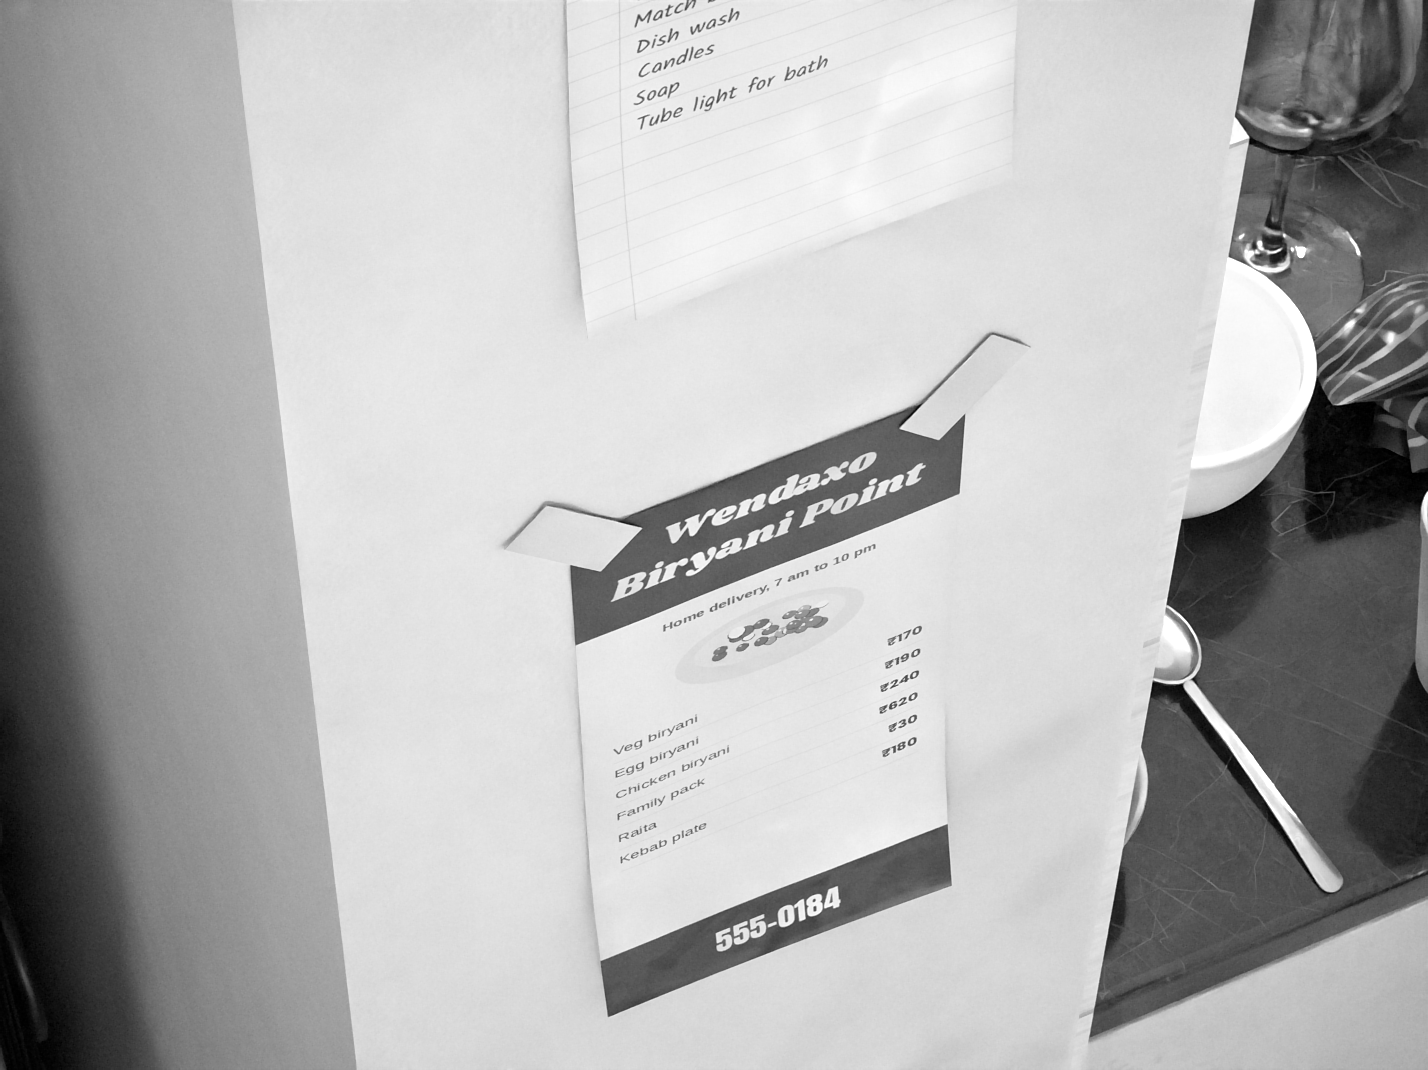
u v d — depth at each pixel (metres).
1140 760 1.504
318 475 0.883
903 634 1.039
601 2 0.803
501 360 0.880
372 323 0.851
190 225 0.882
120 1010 1.663
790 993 1.166
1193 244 0.963
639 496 0.942
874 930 1.159
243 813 1.124
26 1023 1.589
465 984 1.081
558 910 1.072
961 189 0.894
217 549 1.004
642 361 0.902
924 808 1.105
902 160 0.880
